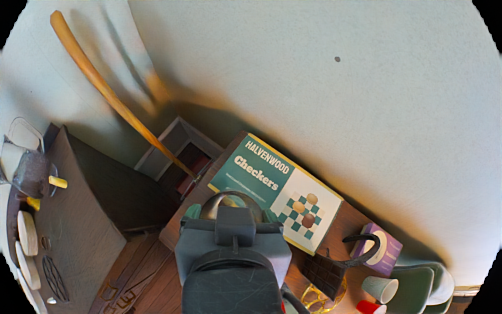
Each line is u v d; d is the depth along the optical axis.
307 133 0.352
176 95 0.681
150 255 0.483
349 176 0.370
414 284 0.205
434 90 0.099
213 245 0.115
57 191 0.218
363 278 0.324
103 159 0.485
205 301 0.065
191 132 1.015
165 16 0.273
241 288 0.073
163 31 0.329
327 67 0.197
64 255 0.161
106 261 0.195
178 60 0.418
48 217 0.182
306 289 0.305
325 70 0.204
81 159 0.313
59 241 0.171
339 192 0.471
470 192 0.091
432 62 0.080
